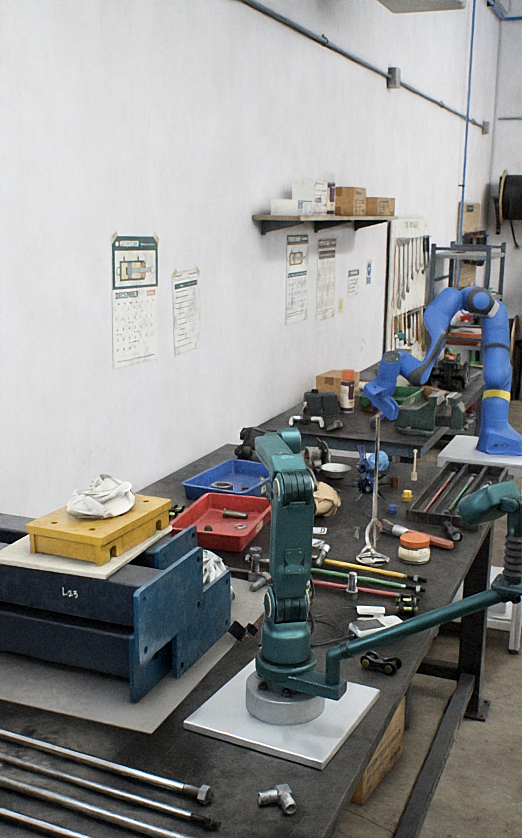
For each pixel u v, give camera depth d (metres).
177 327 3.369
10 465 2.536
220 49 3.479
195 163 3.380
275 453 1.654
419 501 2.940
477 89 8.368
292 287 4.435
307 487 1.573
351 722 1.671
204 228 3.501
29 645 1.865
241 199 3.790
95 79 2.734
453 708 3.172
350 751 1.611
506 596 1.471
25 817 1.399
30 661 1.910
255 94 3.818
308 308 4.687
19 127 2.431
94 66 2.722
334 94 4.737
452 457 3.840
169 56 3.127
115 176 2.887
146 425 3.230
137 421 3.168
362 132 5.248
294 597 1.647
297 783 1.519
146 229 3.097
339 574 2.368
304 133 4.390
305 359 4.720
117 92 2.851
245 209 3.838
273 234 4.151
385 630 1.570
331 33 4.605
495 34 8.957
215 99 3.481
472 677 3.387
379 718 1.718
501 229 9.538
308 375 4.788
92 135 2.748
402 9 4.594
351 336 5.440
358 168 5.244
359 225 5.267
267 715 1.661
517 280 9.588
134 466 3.179
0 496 2.508
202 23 3.325
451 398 3.854
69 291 2.716
